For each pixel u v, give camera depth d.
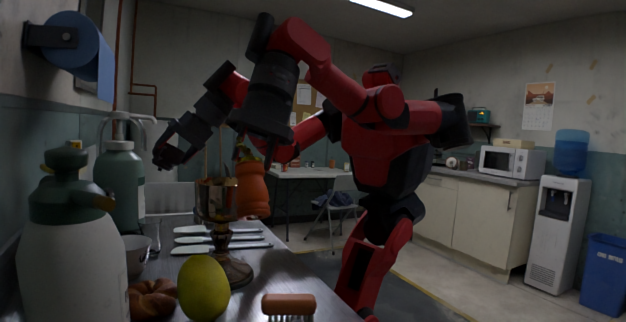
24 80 0.575
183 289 0.465
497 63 3.259
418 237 3.576
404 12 2.817
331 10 3.082
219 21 3.325
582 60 2.505
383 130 0.770
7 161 0.510
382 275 1.055
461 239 2.988
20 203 0.571
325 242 3.437
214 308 0.464
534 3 2.414
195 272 0.479
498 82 3.254
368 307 1.006
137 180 0.861
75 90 1.004
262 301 0.489
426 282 2.628
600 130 2.396
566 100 2.644
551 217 2.458
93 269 0.335
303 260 2.917
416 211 1.159
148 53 3.042
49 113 0.749
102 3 1.254
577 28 2.523
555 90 2.730
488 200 2.742
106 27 1.497
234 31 3.415
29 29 0.541
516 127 3.083
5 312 0.411
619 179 2.263
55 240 0.315
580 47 2.513
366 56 4.265
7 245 0.469
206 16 3.255
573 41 2.563
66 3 0.805
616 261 2.035
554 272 2.407
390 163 0.962
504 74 3.190
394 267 2.901
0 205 0.477
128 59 2.682
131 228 0.856
